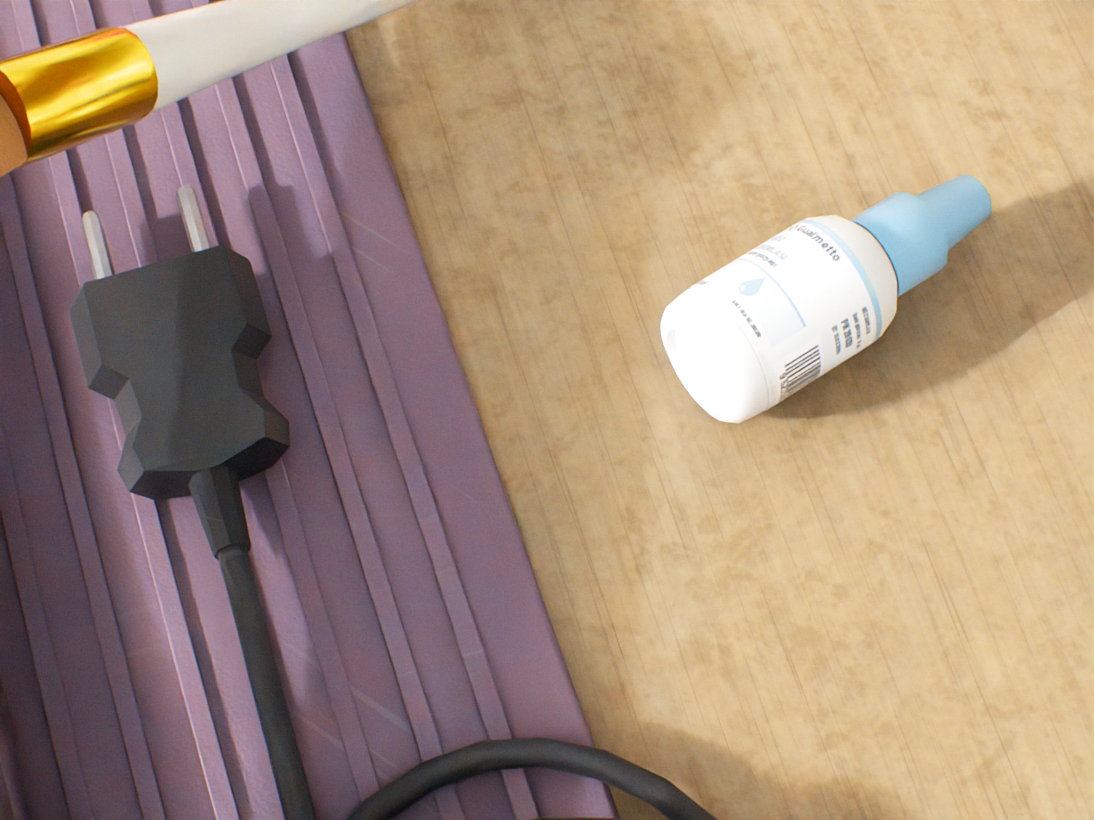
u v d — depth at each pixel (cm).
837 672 36.7
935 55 43.2
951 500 38.3
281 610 36.8
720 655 36.8
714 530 38.0
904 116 42.4
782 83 42.8
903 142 42.1
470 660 36.2
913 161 41.9
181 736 35.6
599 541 37.9
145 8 43.0
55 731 35.5
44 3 43.2
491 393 39.3
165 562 37.1
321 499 37.8
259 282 40.0
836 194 41.5
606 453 38.7
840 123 42.3
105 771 35.3
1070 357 39.7
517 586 37.0
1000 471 38.6
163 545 37.2
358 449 38.3
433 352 39.3
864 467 38.6
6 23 43.0
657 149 42.0
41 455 38.2
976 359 39.7
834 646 36.9
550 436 38.9
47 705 35.8
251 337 38.2
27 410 38.6
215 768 35.3
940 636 37.0
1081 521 38.1
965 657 36.8
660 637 37.0
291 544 37.2
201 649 36.4
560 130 42.2
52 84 35.5
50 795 35.1
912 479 38.5
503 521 37.6
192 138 41.6
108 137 41.5
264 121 41.8
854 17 43.6
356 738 35.5
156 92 37.1
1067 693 36.5
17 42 42.8
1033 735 36.1
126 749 35.4
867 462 38.7
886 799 35.6
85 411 38.6
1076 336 40.0
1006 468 38.6
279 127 41.7
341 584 37.0
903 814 35.5
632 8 43.7
